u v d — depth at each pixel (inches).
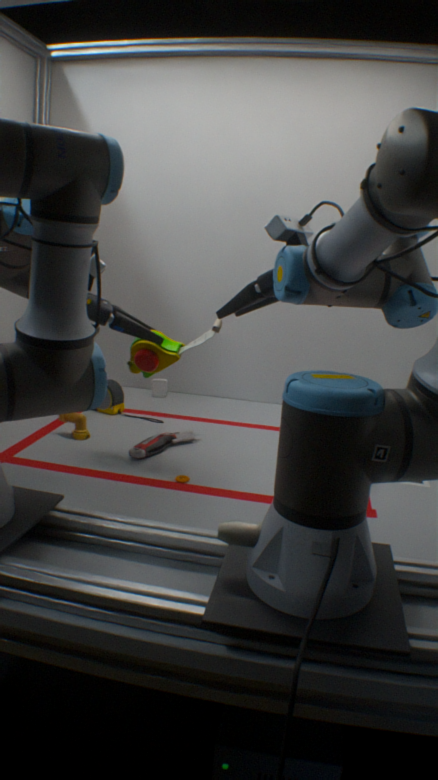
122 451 35.60
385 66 41.32
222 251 47.53
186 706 44.93
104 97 46.17
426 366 18.30
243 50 42.05
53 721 41.87
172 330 50.12
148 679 19.16
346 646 16.68
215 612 17.90
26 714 42.22
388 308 22.26
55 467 32.16
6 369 21.44
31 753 38.48
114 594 18.80
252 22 78.25
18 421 39.90
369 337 46.86
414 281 21.78
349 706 18.14
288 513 18.33
